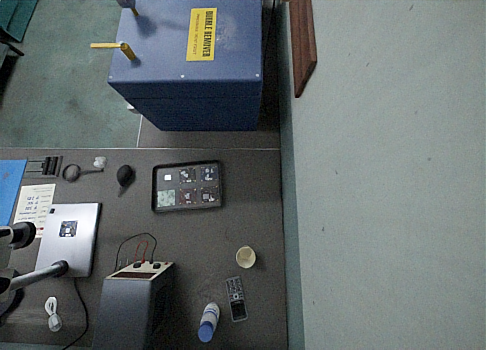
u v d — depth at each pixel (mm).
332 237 272
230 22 450
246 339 542
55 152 715
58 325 561
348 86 232
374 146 184
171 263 581
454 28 114
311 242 359
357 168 212
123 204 655
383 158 172
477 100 102
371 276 187
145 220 638
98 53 1808
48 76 1767
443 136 119
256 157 675
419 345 135
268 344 537
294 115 496
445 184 118
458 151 111
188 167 674
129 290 445
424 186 132
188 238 617
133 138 1570
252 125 638
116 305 438
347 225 232
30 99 1712
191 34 446
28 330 572
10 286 456
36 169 689
